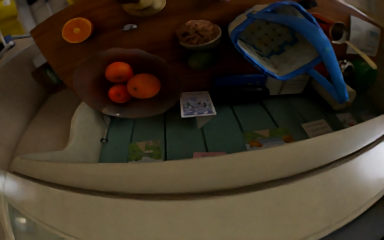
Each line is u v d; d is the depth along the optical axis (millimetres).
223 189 86
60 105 716
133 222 58
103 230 52
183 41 224
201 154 344
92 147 358
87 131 355
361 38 182
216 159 104
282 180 82
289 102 428
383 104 270
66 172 106
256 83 379
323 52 85
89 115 378
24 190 68
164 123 438
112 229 53
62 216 55
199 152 348
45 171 107
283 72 270
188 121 429
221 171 96
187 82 385
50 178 100
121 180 99
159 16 215
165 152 371
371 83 282
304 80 373
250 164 96
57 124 576
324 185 56
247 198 64
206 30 201
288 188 62
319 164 82
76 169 109
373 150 56
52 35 189
